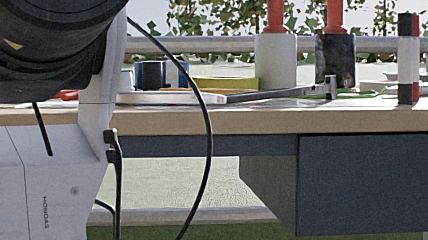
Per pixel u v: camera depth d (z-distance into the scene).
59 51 0.639
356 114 1.197
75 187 0.789
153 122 1.171
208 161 0.811
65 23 0.580
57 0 0.580
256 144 1.202
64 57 0.667
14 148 0.809
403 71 1.277
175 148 1.192
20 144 0.819
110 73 0.783
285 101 1.355
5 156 0.790
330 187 1.210
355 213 1.216
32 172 0.778
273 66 1.674
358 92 1.574
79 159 0.800
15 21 0.583
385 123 1.202
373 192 1.217
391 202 1.220
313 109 1.200
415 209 1.225
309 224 1.211
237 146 1.200
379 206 1.219
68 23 0.581
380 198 1.218
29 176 0.777
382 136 1.212
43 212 0.778
